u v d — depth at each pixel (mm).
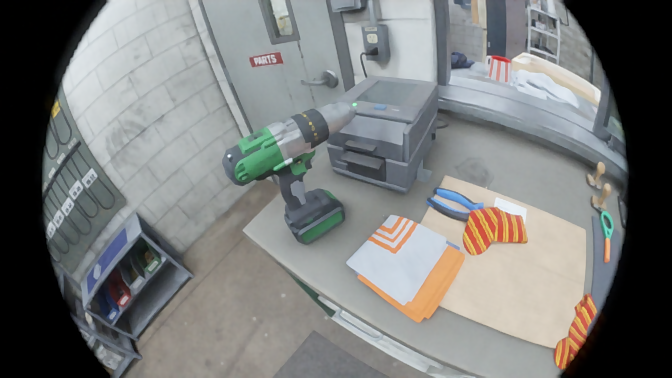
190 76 1268
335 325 1093
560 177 383
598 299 153
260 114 1391
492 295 271
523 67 1164
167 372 878
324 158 607
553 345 163
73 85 541
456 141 554
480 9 1892
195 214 1660
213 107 1509
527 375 155
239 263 1494
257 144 280
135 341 1025
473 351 225
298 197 378
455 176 469
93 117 778
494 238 327
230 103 1561
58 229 613
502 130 563
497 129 560
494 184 426
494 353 210
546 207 346
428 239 352
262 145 284
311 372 911
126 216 1155
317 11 660
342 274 367
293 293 1274
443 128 607
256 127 1547
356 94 476
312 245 420
